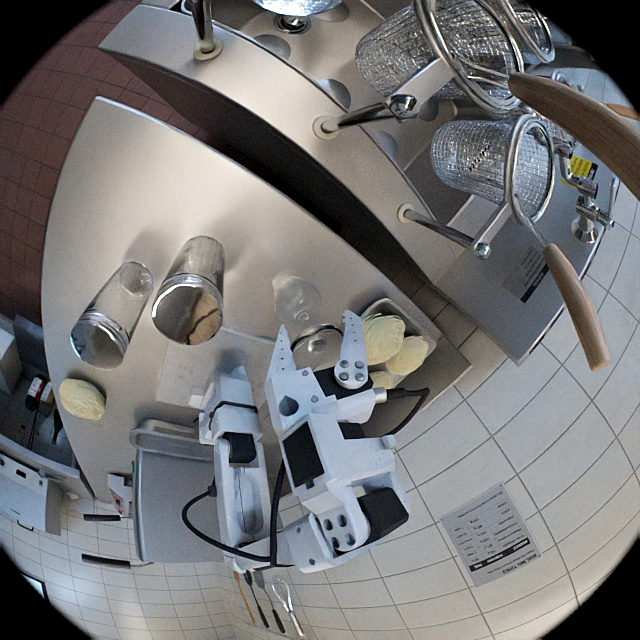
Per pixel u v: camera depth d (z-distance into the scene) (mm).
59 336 183
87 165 105
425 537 318
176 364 275
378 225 354
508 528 208
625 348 146
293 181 595
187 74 117
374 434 508
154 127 117
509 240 328
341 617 286
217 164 163
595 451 145
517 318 290
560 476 185
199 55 102
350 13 169
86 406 227
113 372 253
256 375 338
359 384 134
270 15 154
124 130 104
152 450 341
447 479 355
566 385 243
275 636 317
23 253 480
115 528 602
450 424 404
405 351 390
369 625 229
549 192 181
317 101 185
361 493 481
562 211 235
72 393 210
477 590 160
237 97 159
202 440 276
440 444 402
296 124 200
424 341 404
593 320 89
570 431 206
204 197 178
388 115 112
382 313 353
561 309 231
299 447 105
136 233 171
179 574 623
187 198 172
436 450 402
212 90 145
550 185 173
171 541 236
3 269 412
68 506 456
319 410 127
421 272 428
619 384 144
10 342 465
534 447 253
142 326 233
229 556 127
